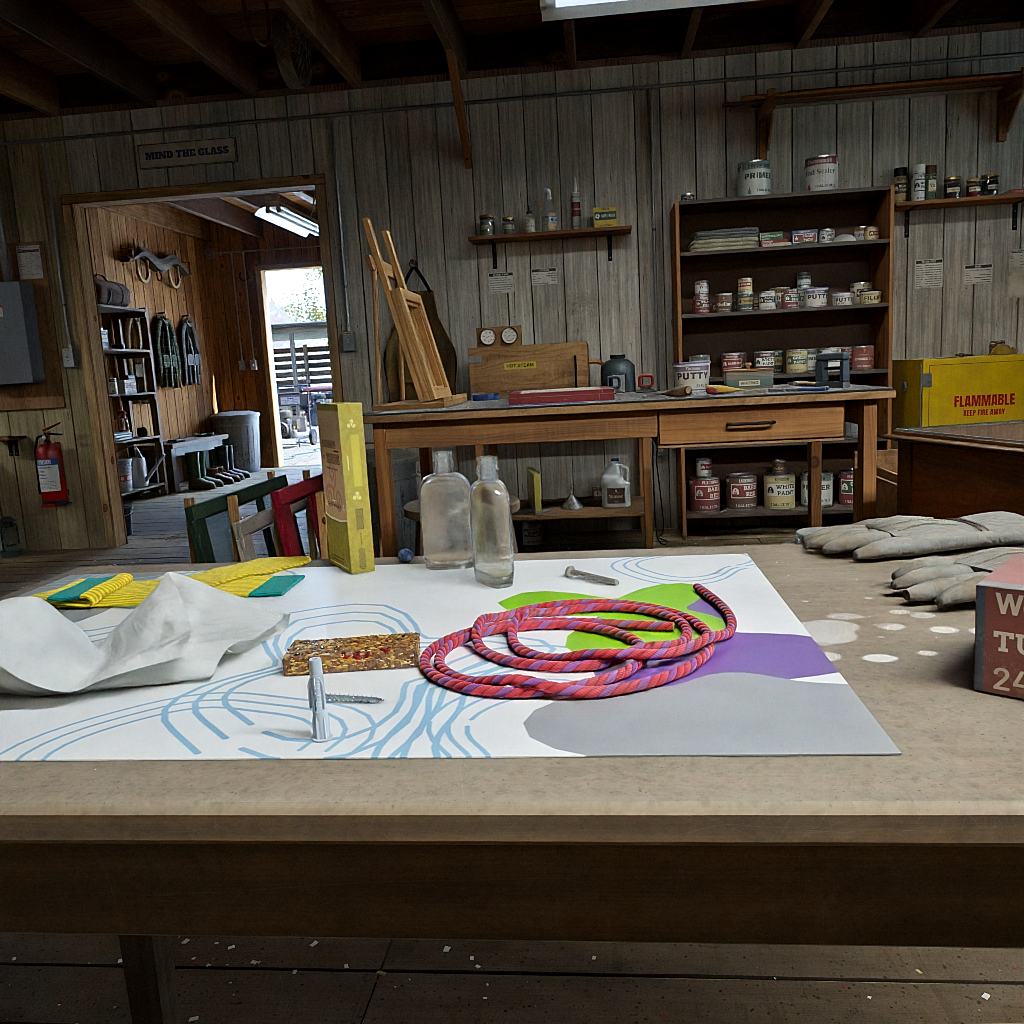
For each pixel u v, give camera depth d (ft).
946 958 4.634
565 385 14.401
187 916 1.790
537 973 4.699
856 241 14.684
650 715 1.779
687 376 9.826
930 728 1.658
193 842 1.530
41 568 16.448
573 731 1.721
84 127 16.831
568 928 1.710
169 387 29.484
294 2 12.690
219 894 1.774
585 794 1.476
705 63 15.558
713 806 1.425
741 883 1.659
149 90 16.371
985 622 1.786
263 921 1.774
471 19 15.241
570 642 2.278
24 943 5.188
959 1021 4.201
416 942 5.002
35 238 17.280
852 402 8.972
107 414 18.022
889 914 1.640
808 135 15.582
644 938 1.697
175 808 1.522
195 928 1.793
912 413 14.991
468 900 1.721
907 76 15.270
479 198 16.318
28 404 17.789
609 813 1.437
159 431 26.464
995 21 15.065
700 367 9.798
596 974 4.665
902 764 1.521
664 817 1.426
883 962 4.630
